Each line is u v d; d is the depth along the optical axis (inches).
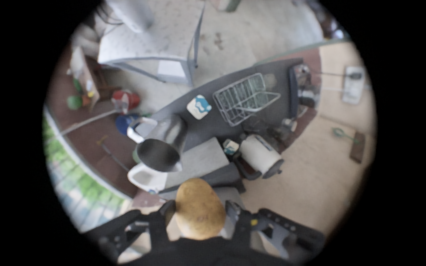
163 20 4.39
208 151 11.71
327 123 10.03
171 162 7.69
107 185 12.79
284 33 25.56
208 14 19.35
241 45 30.53
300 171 9.09
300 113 14.53
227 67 35.55
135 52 5.56
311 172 7.40
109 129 22.87
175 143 6.06
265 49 32.41
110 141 21.75
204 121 12.80
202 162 10.29
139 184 16.86
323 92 9.61
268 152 10.21
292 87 12.34
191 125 12.63
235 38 28.25
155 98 34.88
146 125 10.92
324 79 7.75
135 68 11.89
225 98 11.90
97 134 16.14
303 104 13.01
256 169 10.84
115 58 4.77
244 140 14.58
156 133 5.59
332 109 8.40
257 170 10.61
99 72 14.85
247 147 13.31
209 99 11.50
